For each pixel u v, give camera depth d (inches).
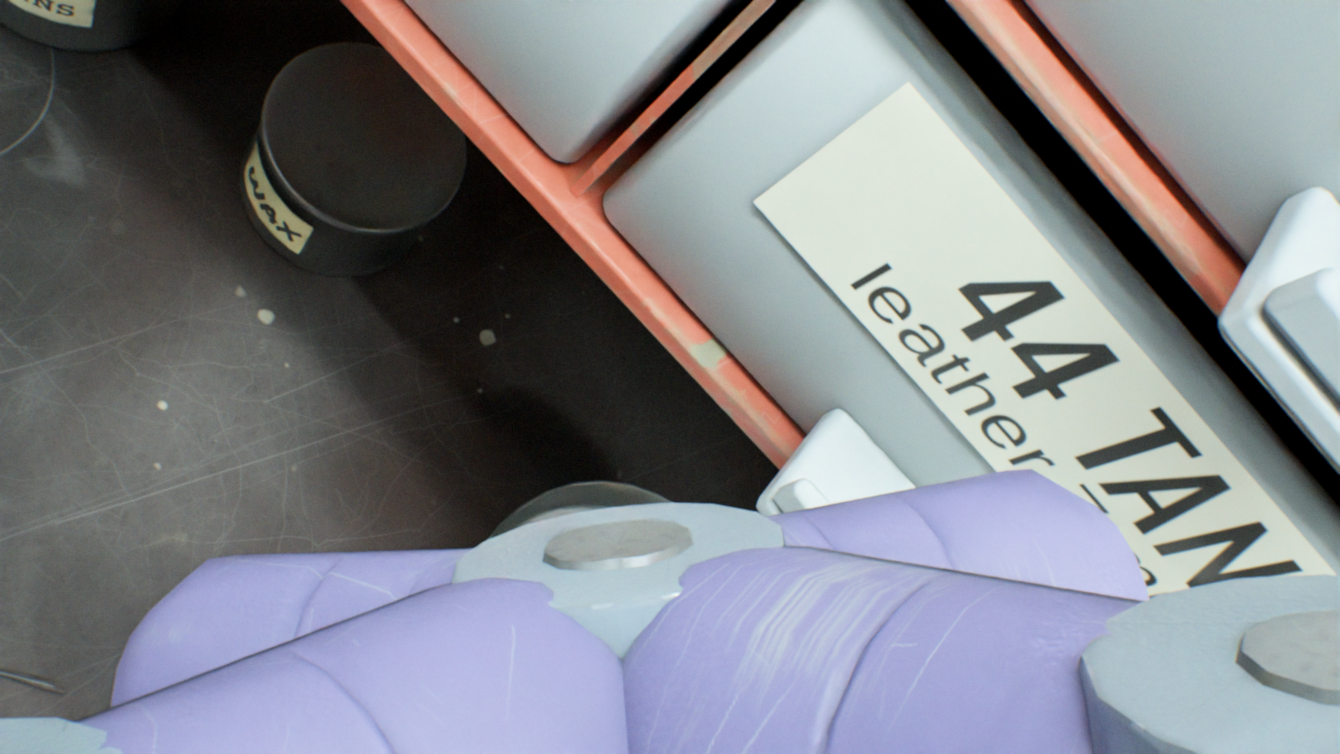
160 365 17.12
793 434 9.15
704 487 20.46
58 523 16.00
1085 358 7.01
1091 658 2.13
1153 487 7.35
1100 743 2.01
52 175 17.17
